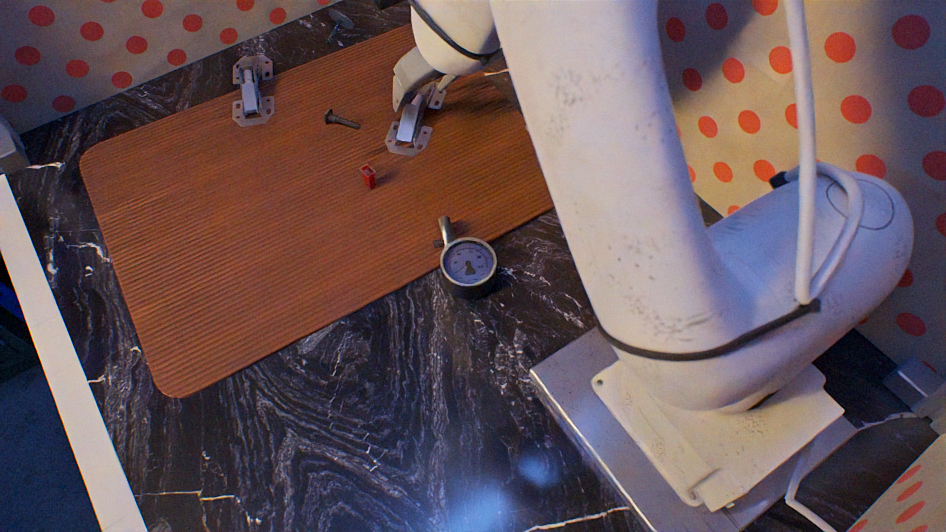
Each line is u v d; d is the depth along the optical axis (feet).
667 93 0.750
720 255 0.930
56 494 3.954
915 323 1.742
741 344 0.854
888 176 1.587
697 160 2.139
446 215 2.167
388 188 2.235
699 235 0.800
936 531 1.172
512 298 2.001
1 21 2.110
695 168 2.168
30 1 2.120
